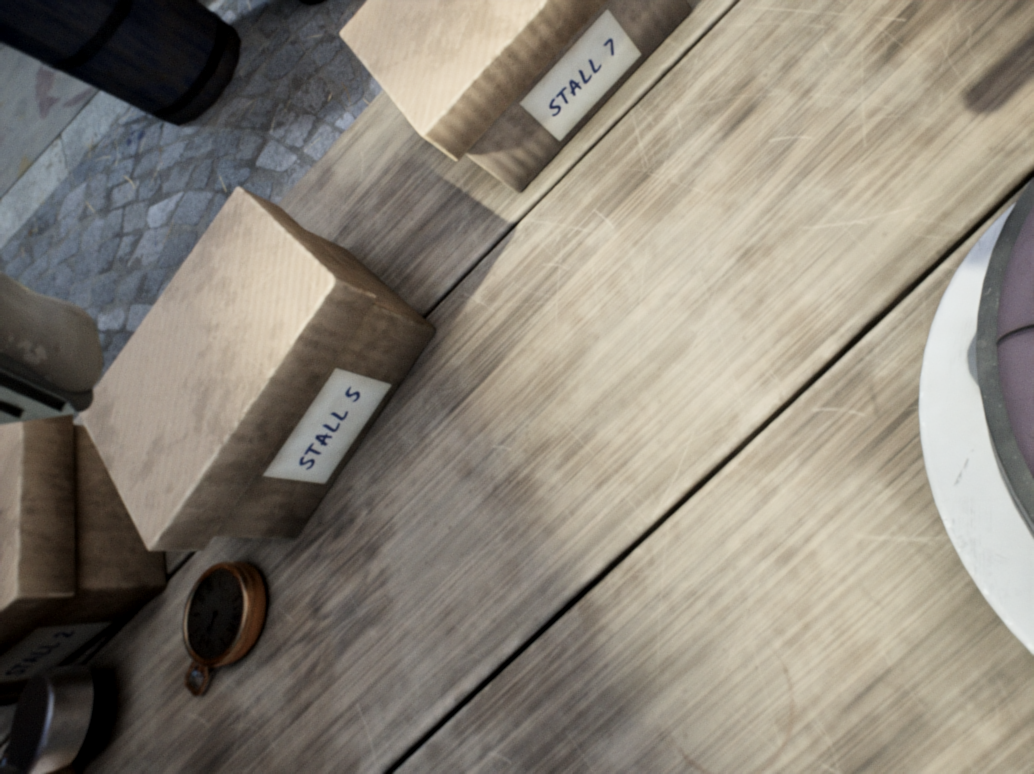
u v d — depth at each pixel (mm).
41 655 380
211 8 2367
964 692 218
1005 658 216
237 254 338
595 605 278
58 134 2560
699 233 314
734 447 277
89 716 353
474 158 336
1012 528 185
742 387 282
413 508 332
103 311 2032
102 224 2202
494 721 281
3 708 413
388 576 326
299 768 313
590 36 331
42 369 81
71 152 2466
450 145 318
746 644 250
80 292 2121
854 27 314
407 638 310
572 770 261
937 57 292
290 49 2057
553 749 267
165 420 320
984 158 270
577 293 332
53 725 342
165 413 321
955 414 200
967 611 224
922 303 262
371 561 333
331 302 304
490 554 306
